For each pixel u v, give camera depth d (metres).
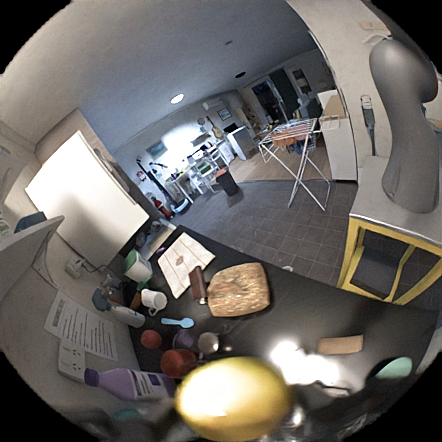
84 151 0.535
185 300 0.447
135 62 0.760
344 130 1.006
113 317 0.433
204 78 2.284
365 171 0.364
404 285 0.390
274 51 1.886
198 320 0.362
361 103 0.663
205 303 0.401
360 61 0.359
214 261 0.524
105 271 0.723
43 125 0.462
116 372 0.132
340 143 1.142
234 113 5.058
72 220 0.539
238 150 3.856
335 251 1.012
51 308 0.177
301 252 1.230
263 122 5.663
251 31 0.934
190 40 0.829
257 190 2.464
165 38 0.633
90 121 1.114
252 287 0.300
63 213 0.499
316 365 0.135
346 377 0.076
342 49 0.382
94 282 0.527
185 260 0.610
